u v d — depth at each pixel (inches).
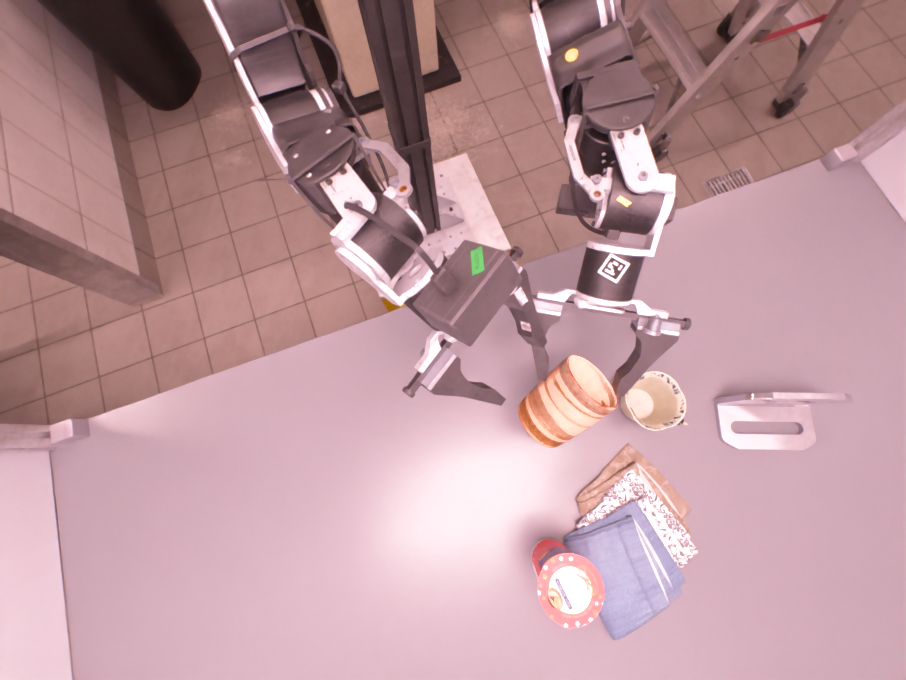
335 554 20.39
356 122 65.37
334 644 19.41
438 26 69.97
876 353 22.33
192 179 63.35
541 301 15.81
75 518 21.09
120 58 56.81
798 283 23.43
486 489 21.00
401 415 22.04
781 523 20.31
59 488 21.48
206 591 20.10
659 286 23.57
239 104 66.75
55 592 19.85
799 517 20.36
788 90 59.88
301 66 15.83
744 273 23.65
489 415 21.94
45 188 44.88
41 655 18.42
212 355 56.18
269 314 57.50
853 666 18.75
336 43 55.94
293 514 20.90
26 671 17.70
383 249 11.30
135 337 57.08
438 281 10.06
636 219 13.54
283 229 60.83
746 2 60.52
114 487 21.43
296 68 15.75
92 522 21.02
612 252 13.98
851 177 25.07
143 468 21.64
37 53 52.14
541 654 19.12
